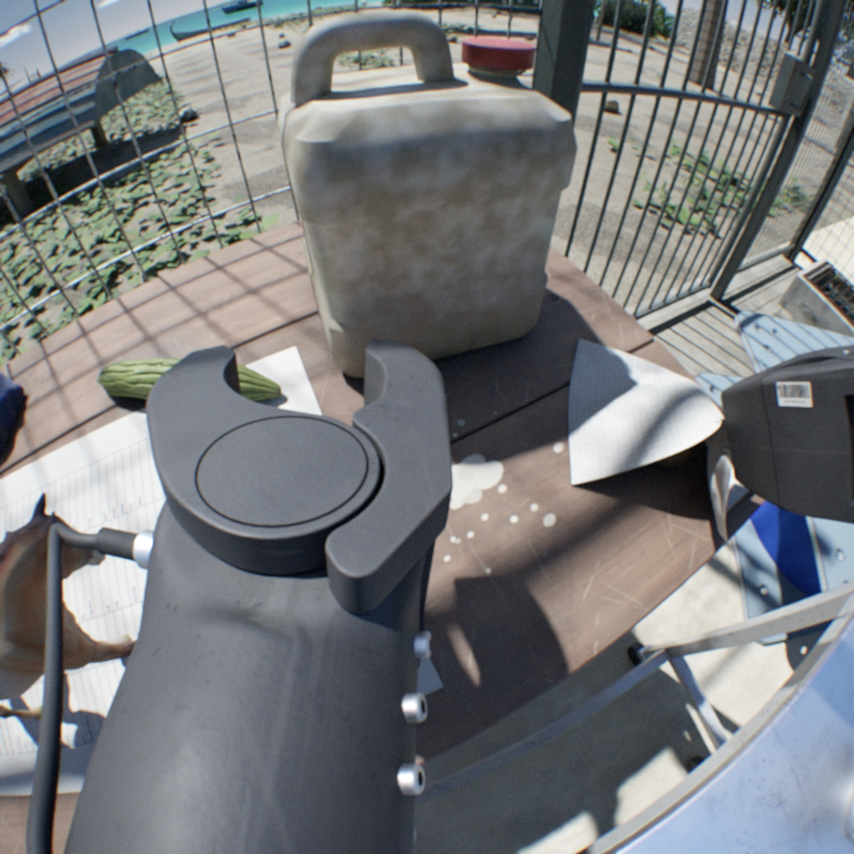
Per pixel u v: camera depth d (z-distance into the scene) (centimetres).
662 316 154.5
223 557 7.8
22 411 34.7
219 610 7.0
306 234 28.5
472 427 33.1
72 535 9.7
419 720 7.2
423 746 21.6
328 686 6.3
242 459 8.9
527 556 27.8
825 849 14.3
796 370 16.7
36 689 20.9
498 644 24.9
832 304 137.8
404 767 6.2
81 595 25.4
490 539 28.5
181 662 5.9
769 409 18.6
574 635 24.9
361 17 17.6
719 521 25.0
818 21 51.2
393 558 7.4
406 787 5.9
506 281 31.1
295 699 5.8
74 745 19.3
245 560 7.6
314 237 24.3
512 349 37.3
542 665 24.0
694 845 18.7
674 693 85.8
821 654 26.9
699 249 127.3
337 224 22.7
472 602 26.3
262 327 39.2
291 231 48.0
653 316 154.3
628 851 19.5
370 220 23.4
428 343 33.6
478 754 81.8
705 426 24.7
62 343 39.7
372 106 19.4
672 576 26.6
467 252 27.7
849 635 25.7
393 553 7.3
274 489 8.3
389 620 7.8
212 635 6.3
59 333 40.7
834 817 16.1
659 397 29.1
